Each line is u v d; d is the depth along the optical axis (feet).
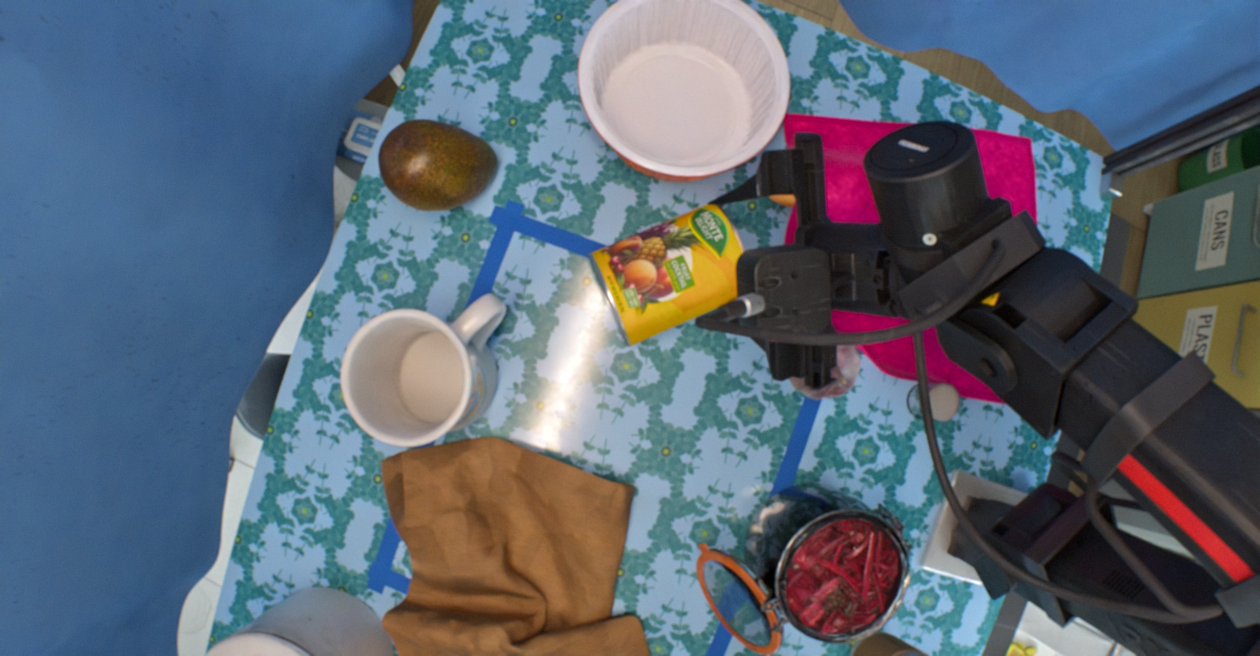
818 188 1.432
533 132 1.904
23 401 0.964
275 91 1.486
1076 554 1.208
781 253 1.199
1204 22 1.247
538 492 1.756
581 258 1.870
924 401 1.123
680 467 1.817
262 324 1.740
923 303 1.122
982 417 1.829
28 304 0.894
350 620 1.637
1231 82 1.350
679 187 1.889
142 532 1.395
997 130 1.912
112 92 0.902
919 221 1.091
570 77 1.920
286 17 1.385
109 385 1.200
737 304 1.168
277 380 4.387
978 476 1.812
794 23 1.940
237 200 1.344
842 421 1.829
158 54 1.023
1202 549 0.728
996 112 1.918
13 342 0.888
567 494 1.723
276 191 1.514
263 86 1.427
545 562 1.787
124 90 0.932
